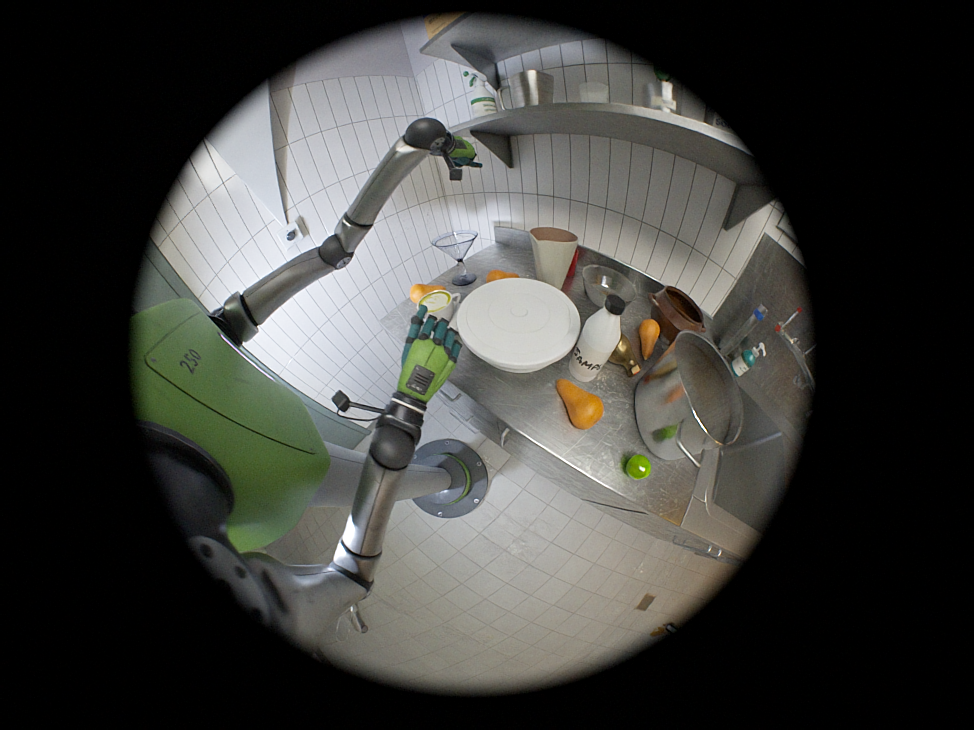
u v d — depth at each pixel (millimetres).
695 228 177
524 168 447
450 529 794
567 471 398
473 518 830
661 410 201
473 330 386
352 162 359
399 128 351
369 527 167
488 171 536
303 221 380
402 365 283
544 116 153
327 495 190
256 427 87
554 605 305
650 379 257
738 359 178
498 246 796
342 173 366
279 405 152
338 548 134
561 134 252
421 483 547
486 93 152
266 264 342
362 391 1052
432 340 283
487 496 910
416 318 292
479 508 868
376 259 744
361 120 225
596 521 646
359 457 334
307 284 283
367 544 151
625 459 242
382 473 210
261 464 70
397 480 217
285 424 139
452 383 414
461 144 223
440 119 358
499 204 658
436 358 280
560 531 676
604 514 657
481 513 846
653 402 227
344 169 359
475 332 382
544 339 345
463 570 595
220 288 202
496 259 713
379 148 382
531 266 648
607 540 531
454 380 416
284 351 555
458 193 722
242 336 168
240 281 271
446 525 813
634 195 274
